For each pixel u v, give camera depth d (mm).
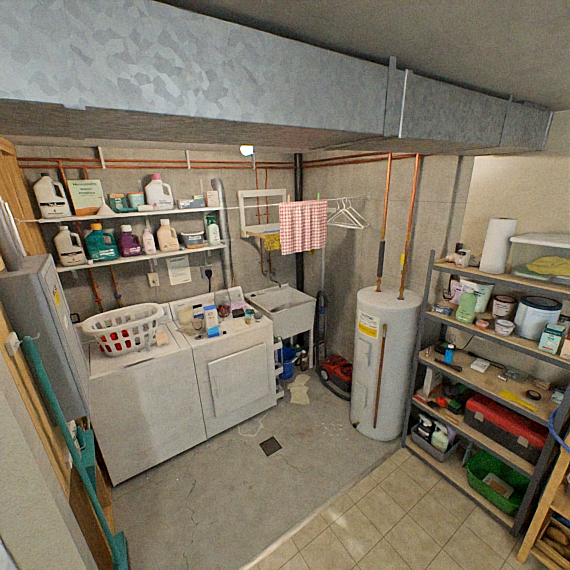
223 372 2228
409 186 2099
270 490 1983
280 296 3271
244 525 1784
